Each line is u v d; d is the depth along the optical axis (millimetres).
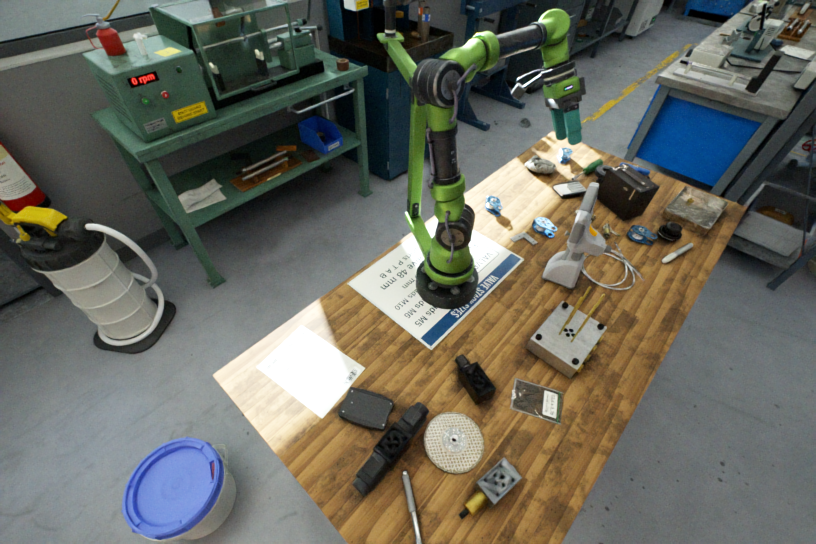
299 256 2337
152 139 1599
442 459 762
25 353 1880
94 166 1918
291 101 1889
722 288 2208
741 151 1962
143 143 1591
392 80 2310
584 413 829
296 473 744
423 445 781
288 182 2838
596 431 804
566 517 701
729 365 1882
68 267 1505
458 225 838
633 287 1066
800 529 1433
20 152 1689
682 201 1323
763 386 1811
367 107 2541
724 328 2026
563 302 971
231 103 1827
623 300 1035
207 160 2257
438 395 852
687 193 1350
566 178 1409
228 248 2376
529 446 782
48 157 1768
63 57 1628
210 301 2103
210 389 1768
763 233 2172
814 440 1649
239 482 1515
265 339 942
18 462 1554
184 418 1679
